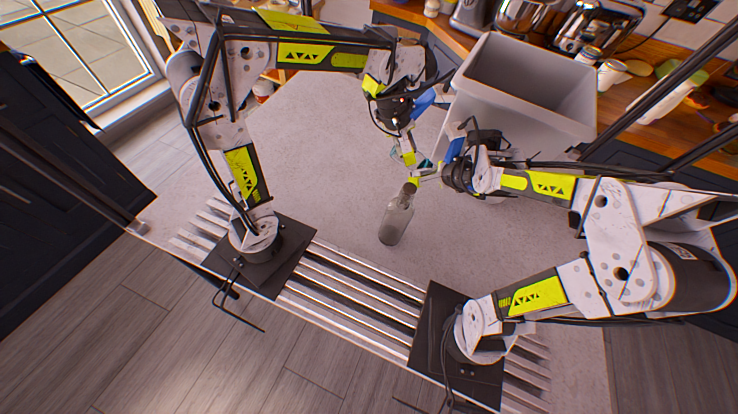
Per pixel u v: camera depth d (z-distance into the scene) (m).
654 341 1.414
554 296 0.275
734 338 1.442
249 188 0.385
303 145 0.846
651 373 1.321
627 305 0.210
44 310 1.166
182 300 1.254
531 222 0.782
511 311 0.340
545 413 0.494
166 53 1.809
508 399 0.493
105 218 1.298
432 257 0.681
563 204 0.272
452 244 0.709
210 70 0.220
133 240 1.383
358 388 1.144
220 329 1.206
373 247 0.677
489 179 0.410
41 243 1.097
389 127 0.503
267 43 0.253
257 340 1.199
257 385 1.109
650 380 1.303
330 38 0.268
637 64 1.153
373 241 0.686
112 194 1.283
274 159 0.800
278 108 0.931
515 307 0.333
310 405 1.093
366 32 0.369
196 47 0.222
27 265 1.083
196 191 0.706
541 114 0.510
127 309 1.206
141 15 1.590
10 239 1.002
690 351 1.407
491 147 0.473
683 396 1.280
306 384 1.130
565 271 0.269
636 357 1.356
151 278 1.291
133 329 1.166
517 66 0.711
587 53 1.000
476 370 0.495
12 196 0.960
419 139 0.928
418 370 0.497
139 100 1.796
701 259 0.195
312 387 1.127
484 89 0.532
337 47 0.297
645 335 1.426
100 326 1.158
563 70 0.670
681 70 0.672
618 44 1.037
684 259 0.193
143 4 1.577
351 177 0.796
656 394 1.271
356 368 1.184
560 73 0.677
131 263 1.319
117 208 0.568
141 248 1.365
